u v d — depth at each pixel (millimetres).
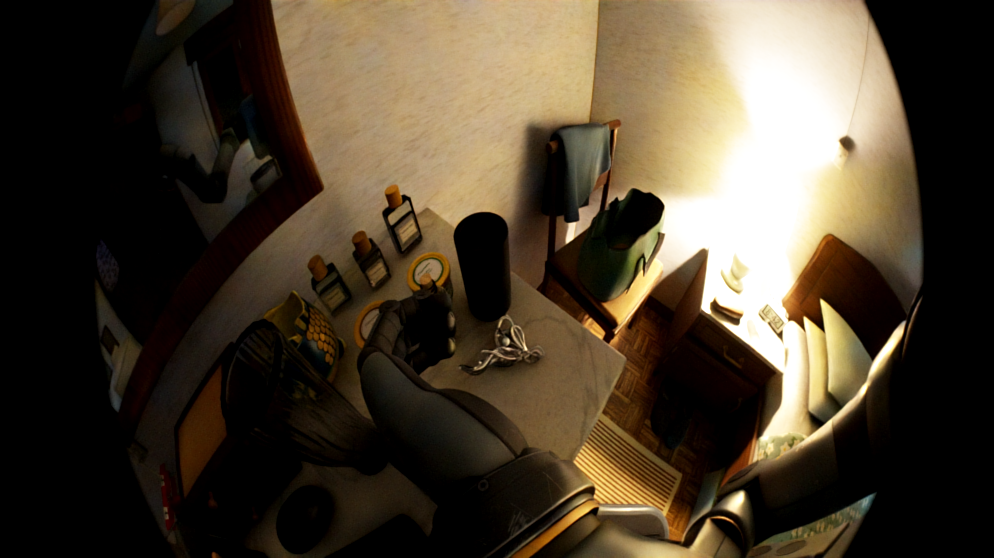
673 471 773
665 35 624
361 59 304
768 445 380
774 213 465
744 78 481
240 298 259
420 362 182
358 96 333
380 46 318
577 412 271
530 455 69
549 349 326
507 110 640
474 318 362
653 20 621
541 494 53
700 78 616
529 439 255
